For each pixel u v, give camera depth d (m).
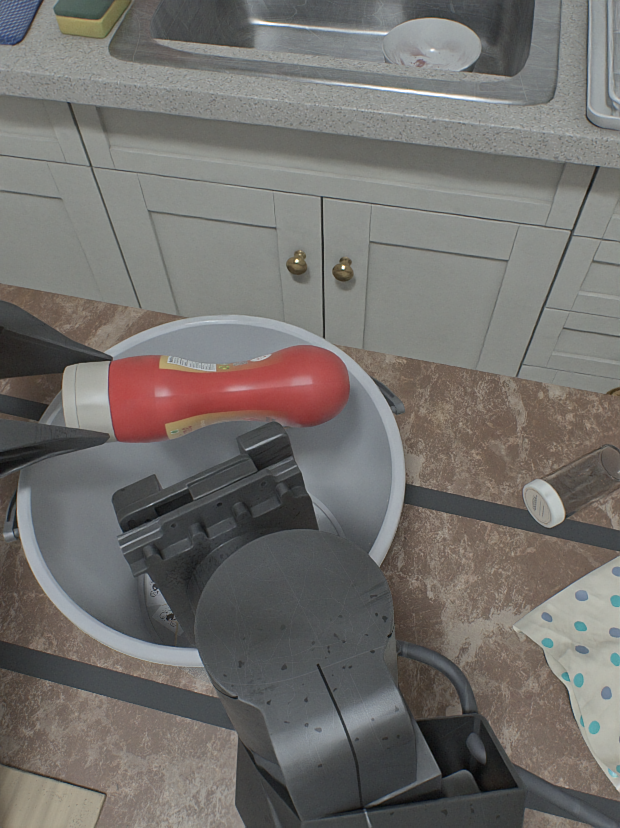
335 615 0.200
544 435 0.801
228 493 0.290
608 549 0.730
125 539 0.289
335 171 0.977
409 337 1.249
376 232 1.046
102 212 1.131
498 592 0.708
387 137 0.846
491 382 0.840
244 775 0.225
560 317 1.116
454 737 0.252
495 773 0.238
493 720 0.646
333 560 0.213
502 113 0.814
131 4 0.949
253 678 0.189
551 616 0.685
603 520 0.746
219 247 1.155
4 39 0.903
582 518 0.748
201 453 0.719
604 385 1.236
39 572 0.473
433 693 0.659
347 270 1.084
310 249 1.104
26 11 0.933
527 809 0.609
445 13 1.150
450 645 0.682
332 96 0.836
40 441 0.419
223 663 0.193
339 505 0.714
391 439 0.522
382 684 0.184
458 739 0.252
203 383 0.442
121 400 0.438
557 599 0.697
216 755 0.635
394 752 0.185
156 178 1.046
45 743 0.642
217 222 1.108
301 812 0.189
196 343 0.598
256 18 1.213
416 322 1.211
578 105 0.820
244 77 0.859
